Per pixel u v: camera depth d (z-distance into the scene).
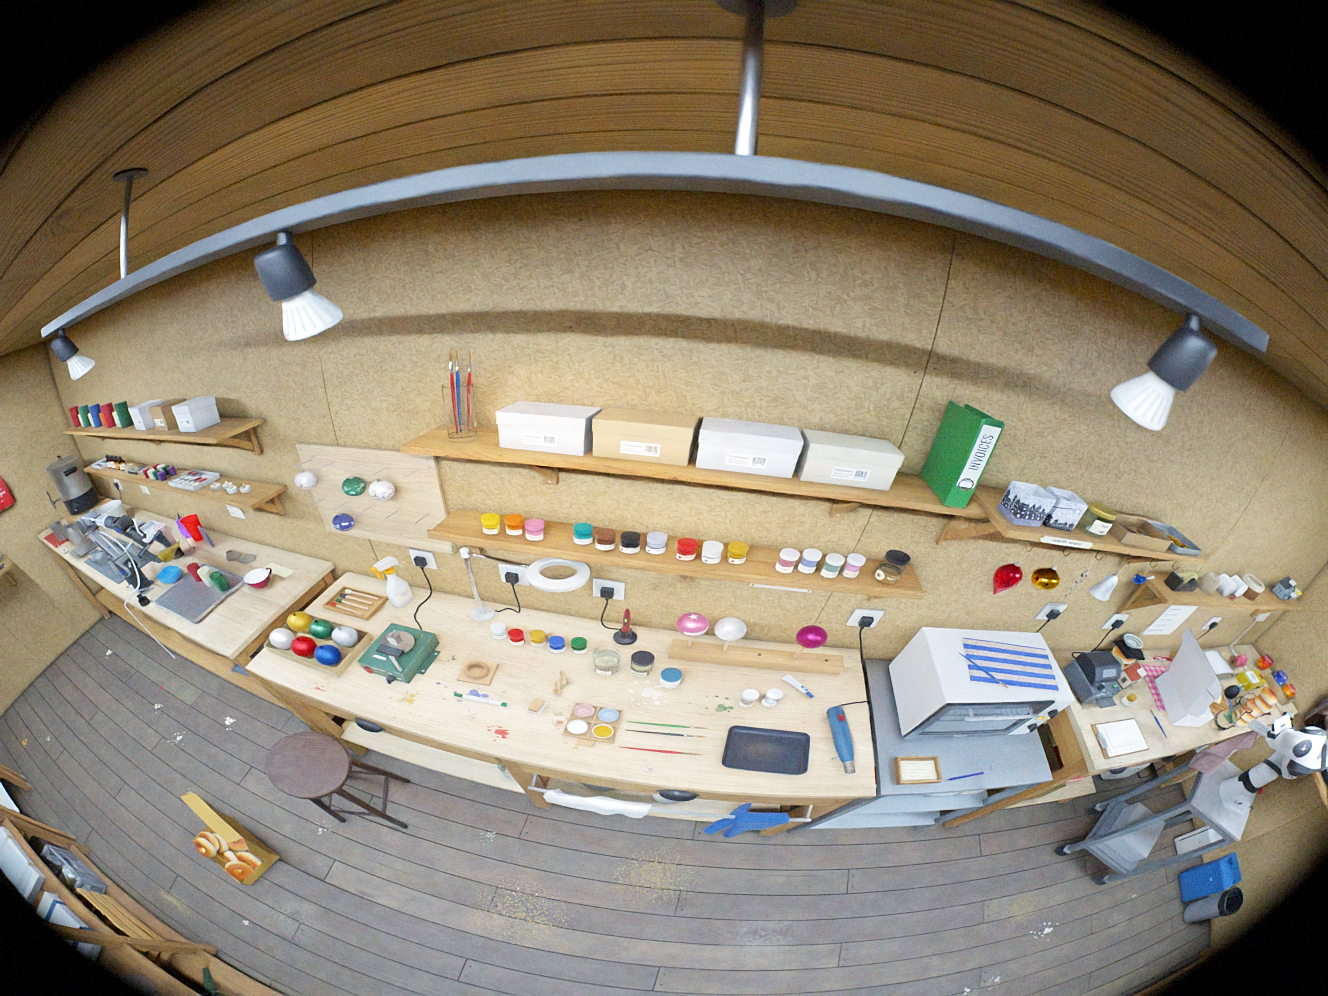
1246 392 0.541
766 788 0.863
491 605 1.421
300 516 1.360
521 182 0.174
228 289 0.836
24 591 1.125
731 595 1.245
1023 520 0.728
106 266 0.410
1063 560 0.989
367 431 1.086
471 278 0.798
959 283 0.651
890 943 0.728
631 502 1.100
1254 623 0.960
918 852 1.140
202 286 0.828
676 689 1.158
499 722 1.006
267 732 1.454
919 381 0.799
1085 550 0.955
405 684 1.076
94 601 1.651
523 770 0.994
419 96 0.198
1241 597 0.779
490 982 0.581
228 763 1.225
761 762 0.934
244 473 1.284
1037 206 0.330
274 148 0.229
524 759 0.910
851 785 0.857
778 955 0.752
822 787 0.858
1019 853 1.009
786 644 1.336
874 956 0.680
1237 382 0.540
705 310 0.789
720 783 0.879
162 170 0.166
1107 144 0.120
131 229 0.291
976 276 0.632
